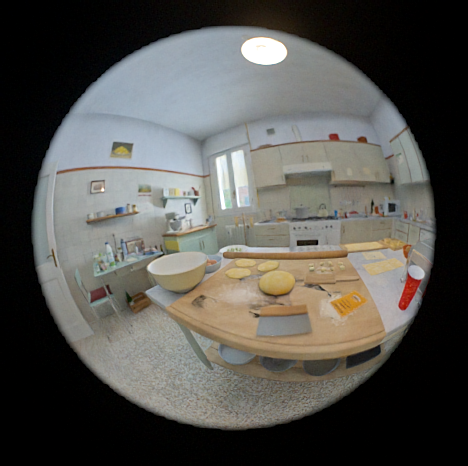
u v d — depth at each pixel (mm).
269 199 2474
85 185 811
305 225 1702
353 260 434
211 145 2774
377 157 983
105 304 936
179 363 584
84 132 478
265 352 173
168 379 375
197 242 2282
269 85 1107
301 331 187
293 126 1735
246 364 478
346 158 1367
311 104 1381
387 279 195
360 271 334
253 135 2340
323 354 116
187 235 2089
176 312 303
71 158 450
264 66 682
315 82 747
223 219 3021
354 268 345
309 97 1193
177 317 290
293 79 849
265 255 670
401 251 251
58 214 424
